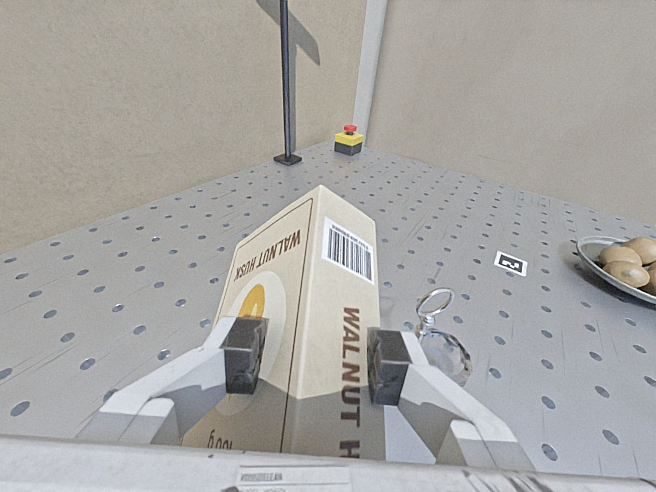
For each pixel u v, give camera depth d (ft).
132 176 1.727
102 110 1.470
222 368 0.241
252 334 0.258
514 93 2.720
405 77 3.277
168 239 1.387
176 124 1.804
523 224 1.798
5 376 0.828
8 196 1.326
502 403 0.845
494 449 0.170
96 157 1.537
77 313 0.993
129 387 0.186
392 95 3.472
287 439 0.211
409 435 0.755
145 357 0.879
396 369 0.244
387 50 3.261
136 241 1.355
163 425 0.167
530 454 0.740
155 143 1.751
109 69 1.421
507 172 3.080
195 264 1.268
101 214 1.680
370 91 3.543
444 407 0.209
